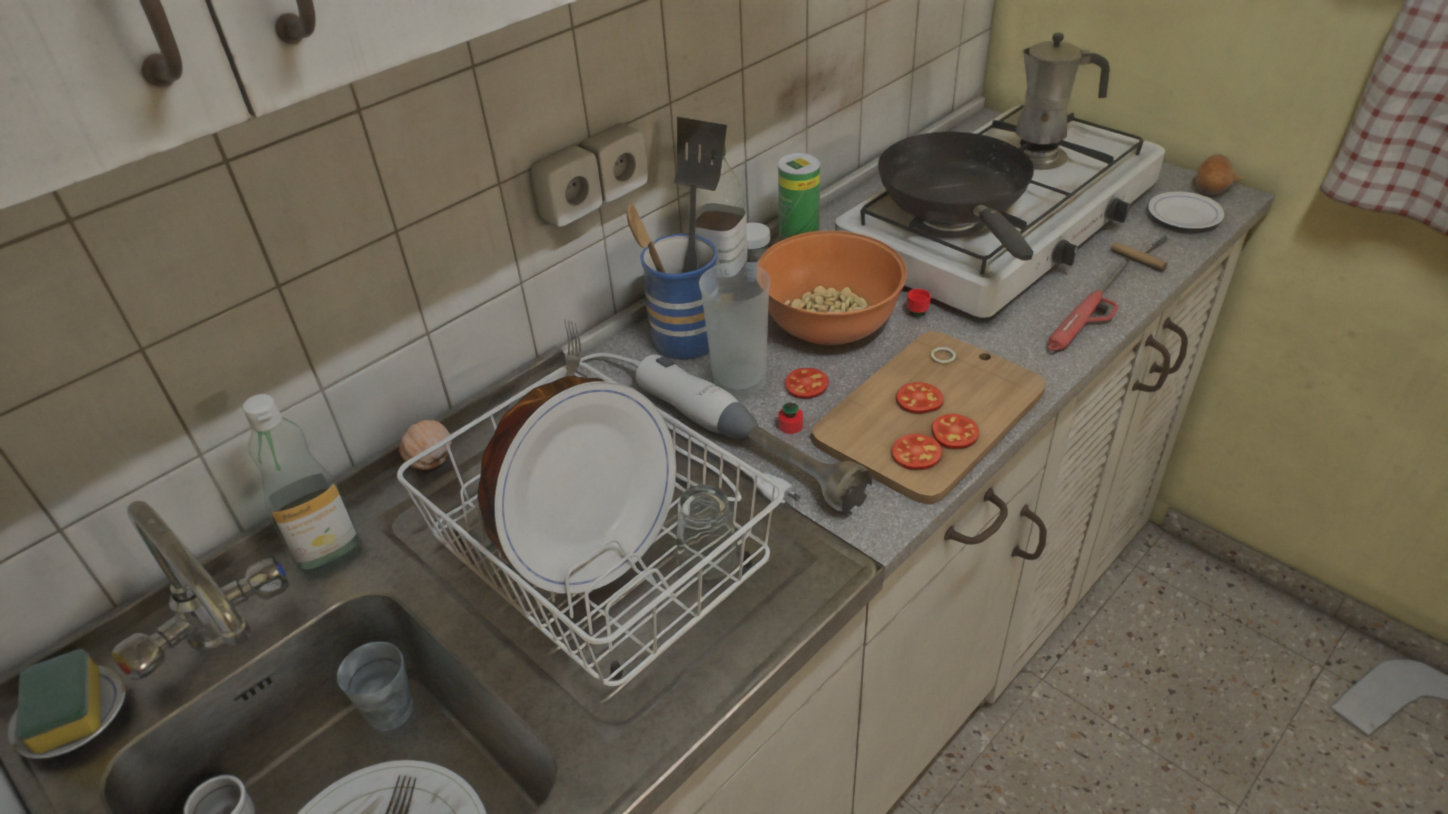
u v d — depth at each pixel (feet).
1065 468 5.344
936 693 5.383
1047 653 6.849
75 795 3.273
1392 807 5.950
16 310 3.078
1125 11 5.869
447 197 4.026
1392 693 6.492
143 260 3.281
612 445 3.696
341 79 2.464
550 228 4.497
